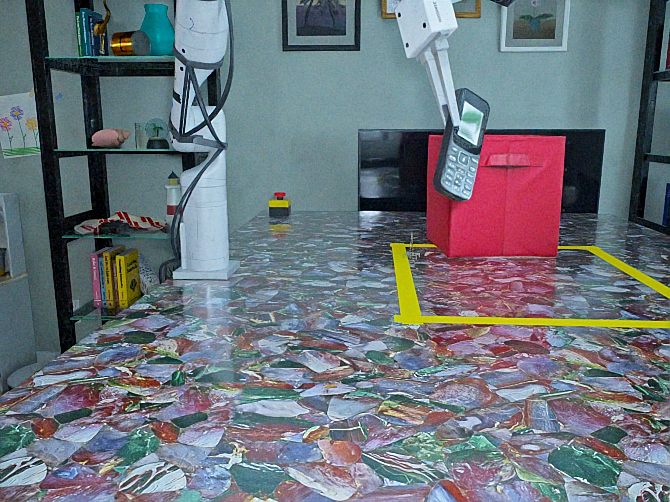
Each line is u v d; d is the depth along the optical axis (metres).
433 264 1.345
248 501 0.493
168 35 2.364
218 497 0.499
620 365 0.775
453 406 0.661
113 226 2.391
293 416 0.638
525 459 0.556
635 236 1.689
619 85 2.567
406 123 2.646
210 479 0.524
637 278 1.220
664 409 0.654
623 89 2.570
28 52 2.667
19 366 2.808
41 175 2.780
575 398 0.681
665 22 2.506
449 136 0.716
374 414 0.643
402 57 2.589
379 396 0.686
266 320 0.956
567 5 2.493
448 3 0.692
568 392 0.696
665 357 0.802
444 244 1.430
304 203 2.743
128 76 2.642
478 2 2.508
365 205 2.417
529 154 1.359
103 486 0.514
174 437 0.595
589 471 0.536
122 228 2.415
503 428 0.613
